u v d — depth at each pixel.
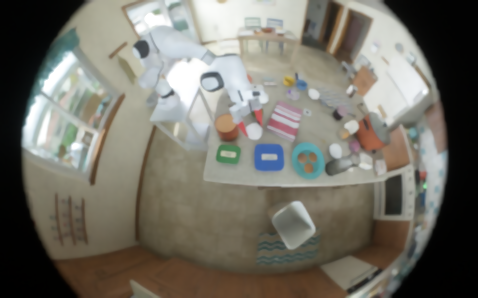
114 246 0.752
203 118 1.817
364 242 0.825
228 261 1.125
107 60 0.598
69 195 0.344
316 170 0.529
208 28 2.407
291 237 0.913
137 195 1.448
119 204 1.075
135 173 1.453
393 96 0.524
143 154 1.631
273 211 1.018
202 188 1.473
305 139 0.599
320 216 1.183
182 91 0.933
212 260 1.141
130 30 0.648
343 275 0.456
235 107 0.446
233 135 0.600
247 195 1.395
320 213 1.197
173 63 2.688
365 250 0.652
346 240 0.958
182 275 0.753
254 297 0.541
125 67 0.893
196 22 2.142
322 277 0.598
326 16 1.514
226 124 0.565
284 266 1.015
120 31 0.511
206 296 0.513
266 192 1.382
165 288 0.473
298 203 0.899
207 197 1.430
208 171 0.597
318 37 2.661
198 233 1.283
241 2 1.505
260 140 0.622
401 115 0.455
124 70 0.913
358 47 1.615
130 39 0.751
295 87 0.730
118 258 0.608
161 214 1.393
